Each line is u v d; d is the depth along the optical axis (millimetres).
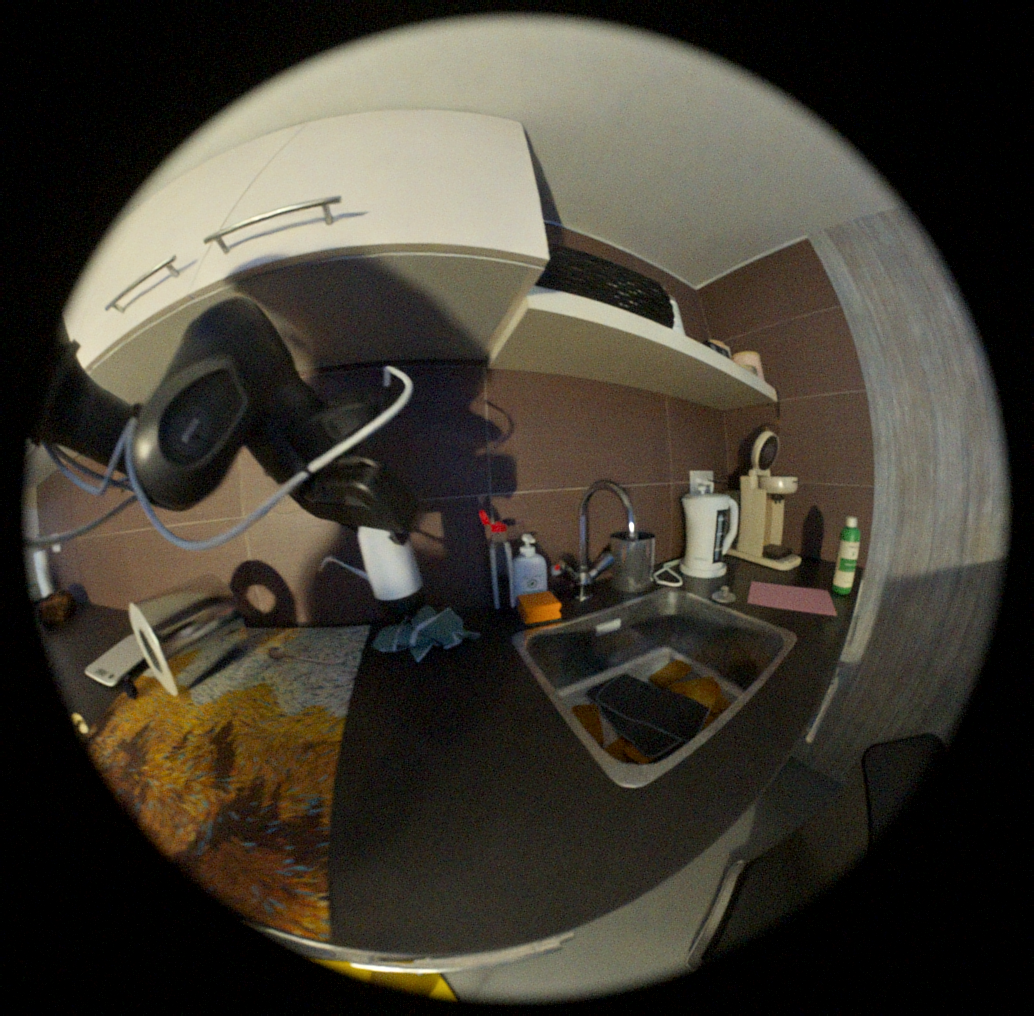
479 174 213
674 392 755
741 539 744
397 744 231
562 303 369
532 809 156
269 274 167
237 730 160
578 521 643
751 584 549
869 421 343
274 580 467
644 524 787
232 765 106
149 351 121
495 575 557
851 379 369
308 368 455
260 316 127
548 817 145
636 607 590
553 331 430
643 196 429
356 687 324
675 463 819
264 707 223
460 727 271
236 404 119
